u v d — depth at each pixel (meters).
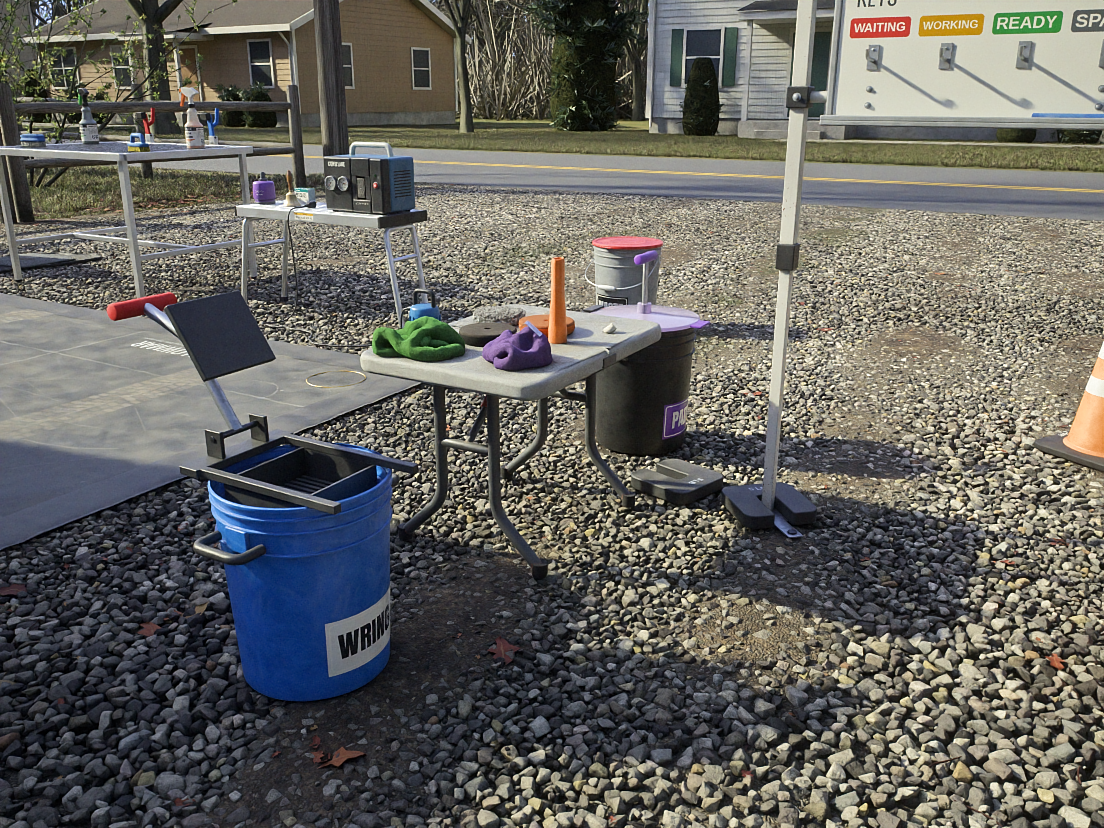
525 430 2.957
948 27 1.856
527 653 1.769
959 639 1.825
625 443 2.740
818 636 1.830
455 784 1.431
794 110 2.053
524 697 1.650
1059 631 1.863
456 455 2.769
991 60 1.834
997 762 1.479
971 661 1.760
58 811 1.389
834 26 1.957
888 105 1.948
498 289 5.116
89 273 5.562
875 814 1.391
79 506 2.374
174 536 2.252
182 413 3.079
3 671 1.764
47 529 2.253
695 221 7.912
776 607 1.934
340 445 1.768
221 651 1.824
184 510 2.384
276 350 3.839
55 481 2.538
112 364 3.649
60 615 1.901
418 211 4.174
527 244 6.692
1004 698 1.646
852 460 2.716
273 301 4.826
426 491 2.511
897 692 1.659
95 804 1.398
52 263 5.783
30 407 3.137
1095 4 1.727
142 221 7.871
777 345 2.219
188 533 2.294
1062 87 1.787
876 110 1.963
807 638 1.828
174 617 1.894
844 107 1.992
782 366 2.227
